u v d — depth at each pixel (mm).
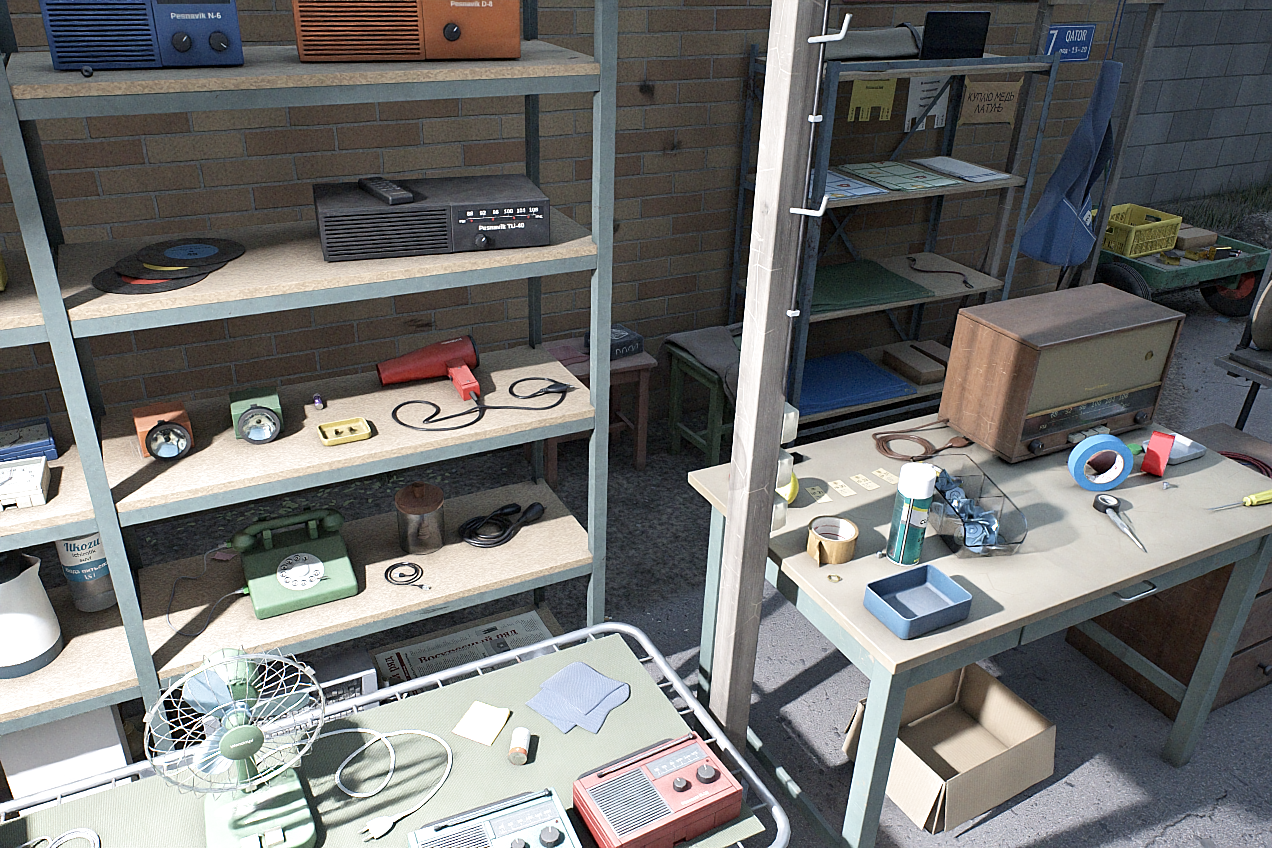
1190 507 2010
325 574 1981
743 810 1715
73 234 2717
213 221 2868
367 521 2233
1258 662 2489
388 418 1911
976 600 1712
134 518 1638
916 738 2440
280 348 3119
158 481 1680
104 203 2719
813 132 1422
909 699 2437
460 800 1716
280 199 2928
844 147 3798
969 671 2484
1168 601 2470
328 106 2879
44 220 1704
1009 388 2090
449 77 1568
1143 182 6466
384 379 2014
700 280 3754
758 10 3382
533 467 2391
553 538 2195
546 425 1939
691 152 3499
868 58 3479
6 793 1916
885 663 1582
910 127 3905
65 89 1340
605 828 1588
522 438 1925
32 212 1381
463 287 3318
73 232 2715
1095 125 3929
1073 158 3926
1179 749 2364
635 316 3687
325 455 1776
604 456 2034
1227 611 2185
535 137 2048
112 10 1422
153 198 2770
